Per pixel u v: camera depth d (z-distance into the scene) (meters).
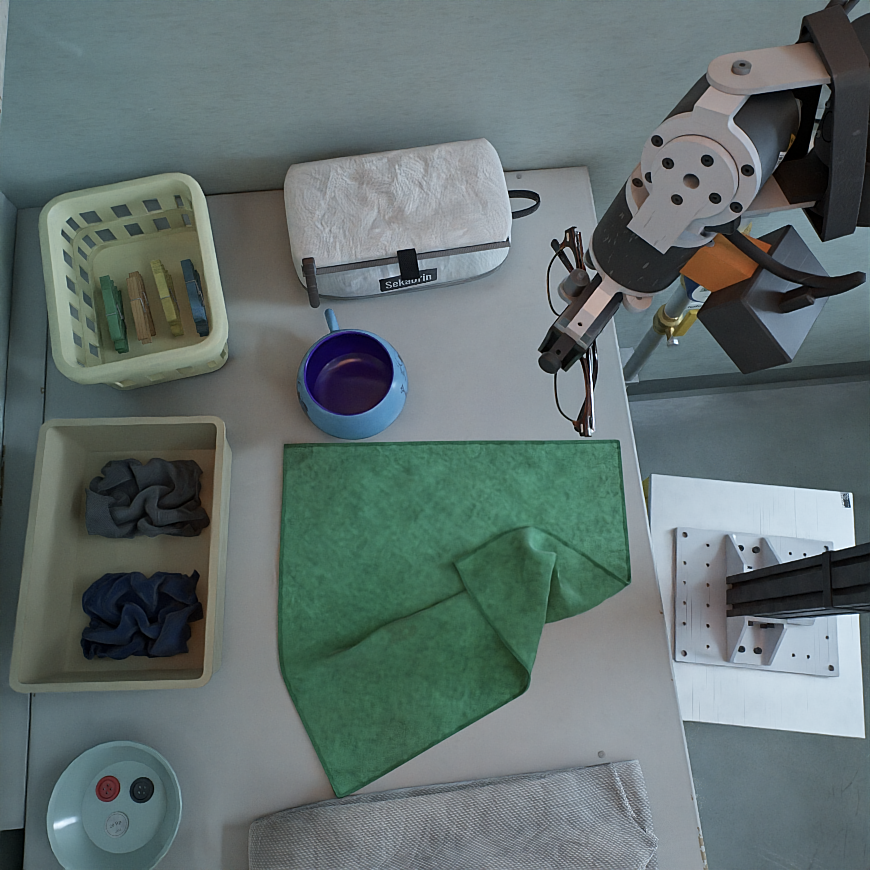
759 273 0.392
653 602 0.728
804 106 0.384
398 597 0.725
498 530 0.743
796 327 0.399
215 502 0.680
